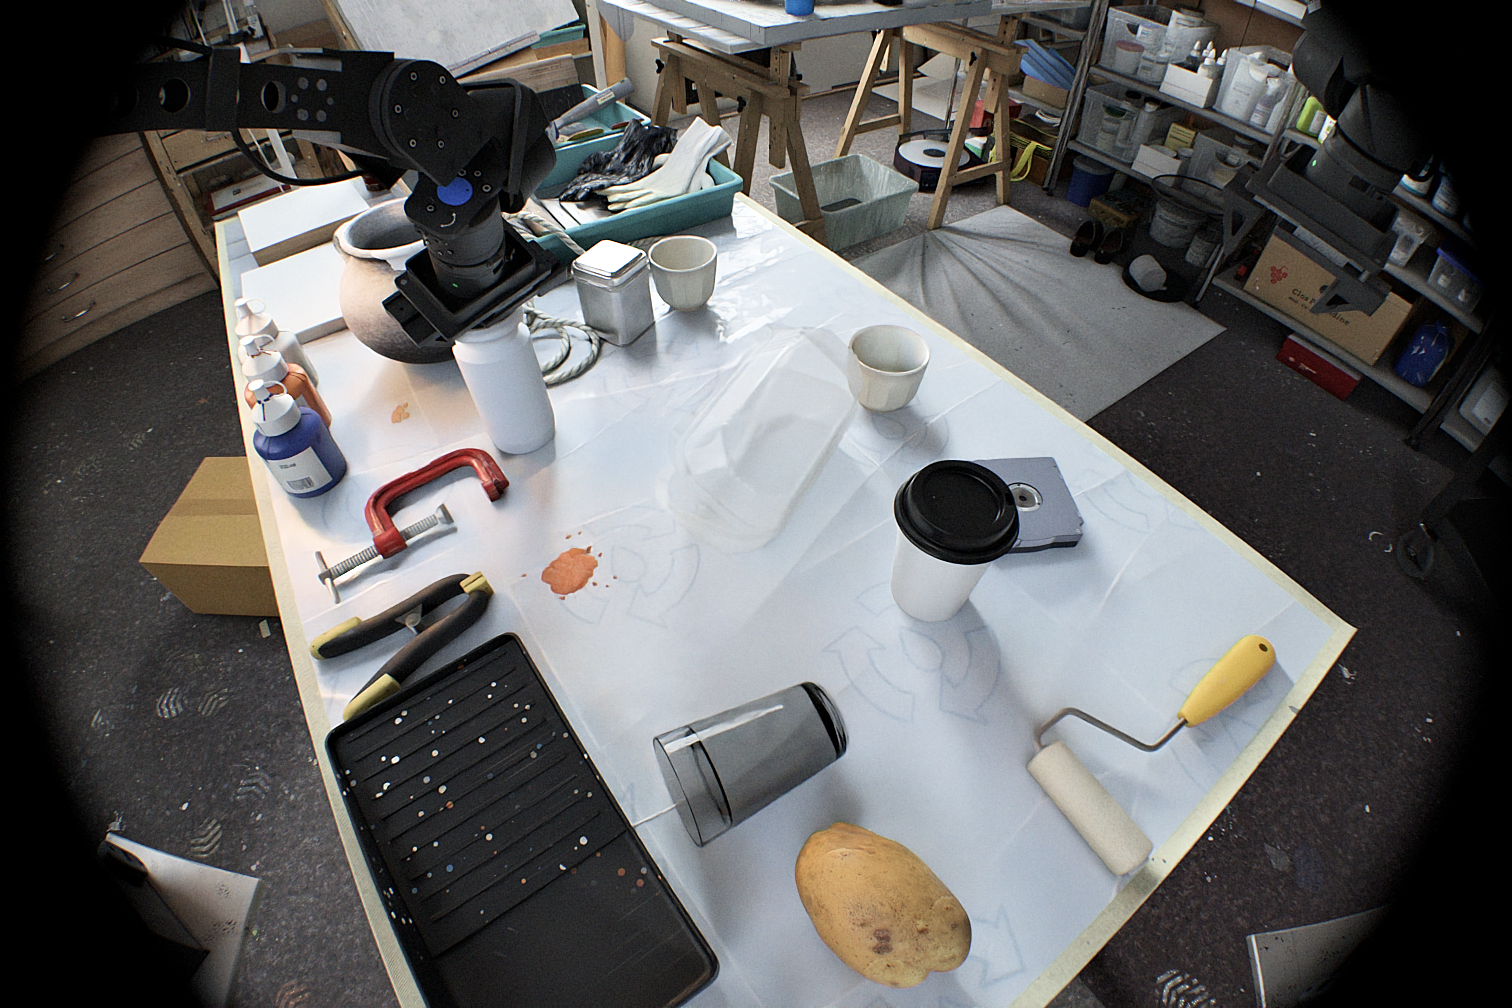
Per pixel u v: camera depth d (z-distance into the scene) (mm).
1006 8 1888
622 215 929
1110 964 967
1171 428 1784
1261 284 1969
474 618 560
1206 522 642
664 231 1000
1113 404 1846
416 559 612
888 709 521
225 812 1100
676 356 813
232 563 1227
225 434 1759
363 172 417
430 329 527
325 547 619
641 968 400
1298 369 1961
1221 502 1607
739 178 1009
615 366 800
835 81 3586
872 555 618
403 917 395
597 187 1014
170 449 1721
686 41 2042
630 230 964
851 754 497
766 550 621
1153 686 530
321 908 1008
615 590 592
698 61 1908
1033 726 510
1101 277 2291
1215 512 1585
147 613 1371
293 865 1050
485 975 393
